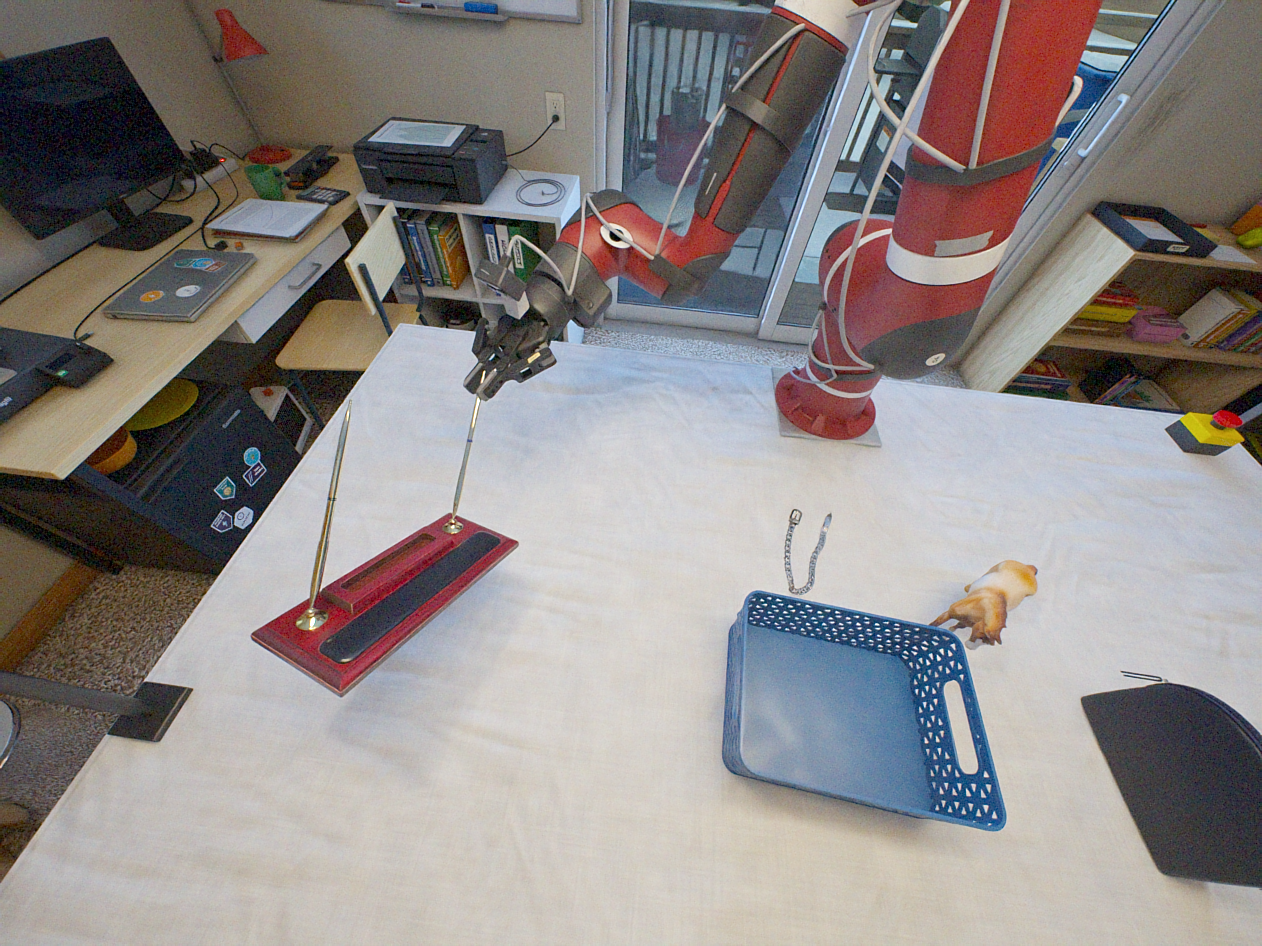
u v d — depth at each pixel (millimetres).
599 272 596
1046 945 464
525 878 475
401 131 1550
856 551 737
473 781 523
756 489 804
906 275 467
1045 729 589
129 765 515
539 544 715
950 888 488
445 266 1807
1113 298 1784
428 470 791
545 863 483
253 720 548
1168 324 1829
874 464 855
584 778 531
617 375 971
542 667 603
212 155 1621
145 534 1234
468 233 1639
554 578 681
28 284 1199
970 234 408
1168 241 1517
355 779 519
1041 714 600
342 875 468
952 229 409
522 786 523
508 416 880
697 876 483
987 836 517
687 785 532
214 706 555
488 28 1511
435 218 1722
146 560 1418
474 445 831
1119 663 647
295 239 1394
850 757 553
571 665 607
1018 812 532
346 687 357
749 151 478
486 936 447
